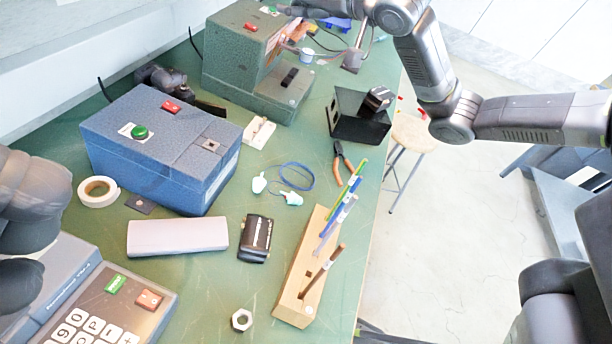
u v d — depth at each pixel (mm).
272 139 804
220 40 738
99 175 591
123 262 509
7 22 497
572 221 2077
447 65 550
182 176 505
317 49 1219
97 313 409
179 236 525
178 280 514
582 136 495
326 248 562
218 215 615
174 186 532
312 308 484
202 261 546
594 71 3864
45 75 554
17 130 588
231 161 616
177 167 501
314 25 1312
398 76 1262
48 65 551
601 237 404
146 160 508
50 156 598
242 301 521
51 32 568
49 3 543
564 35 3719
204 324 482
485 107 603
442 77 553
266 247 546
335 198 730
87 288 424
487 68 4197
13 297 77
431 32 486
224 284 531
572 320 450
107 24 657
